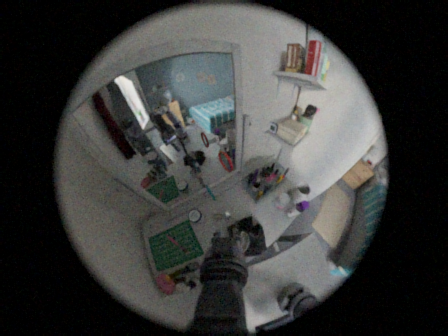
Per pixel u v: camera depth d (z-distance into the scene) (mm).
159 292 175
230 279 64
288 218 347
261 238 300
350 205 692
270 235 318
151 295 135
